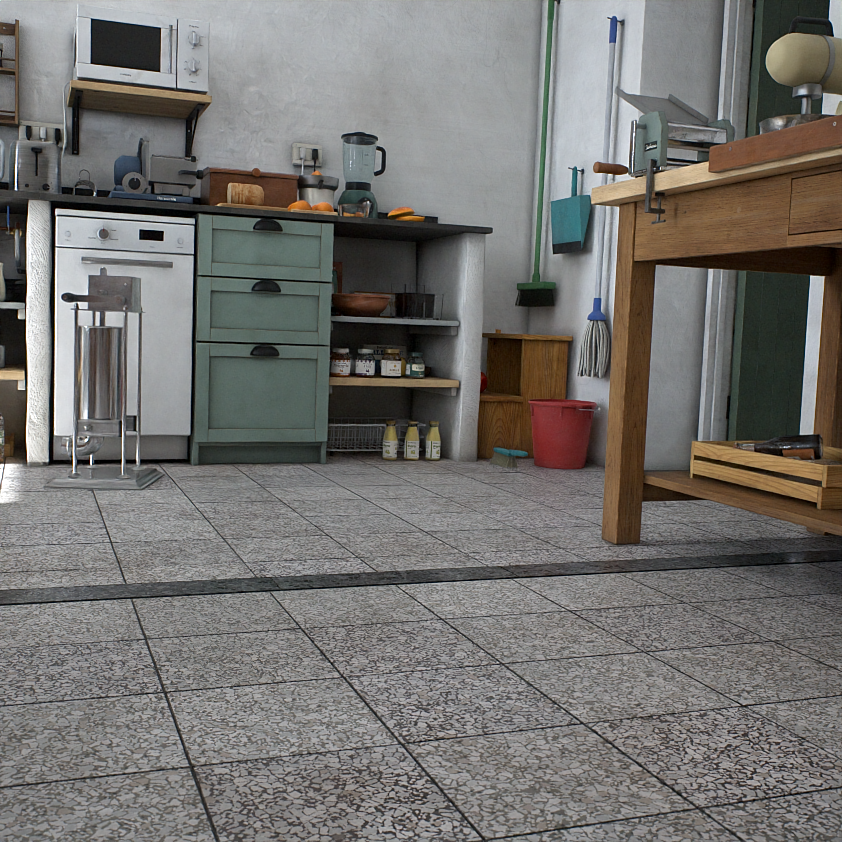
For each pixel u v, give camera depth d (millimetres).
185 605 1844
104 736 1251
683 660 1637
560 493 3327
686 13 3867
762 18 3863
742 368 3984
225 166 4156
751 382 4014
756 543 2618
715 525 2854
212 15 4084
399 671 1531
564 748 1269
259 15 4148
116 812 1060
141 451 3655
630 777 1192
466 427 4019
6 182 3861
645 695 1468
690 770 1217
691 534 2708
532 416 3982
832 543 2656
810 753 1282
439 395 4208
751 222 2067
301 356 3729
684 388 4021
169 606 1834
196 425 3622
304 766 1187
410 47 4375
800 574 2283
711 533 2733
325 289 3736
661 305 3950
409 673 1524
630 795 1145
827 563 2409
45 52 3885
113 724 1289
